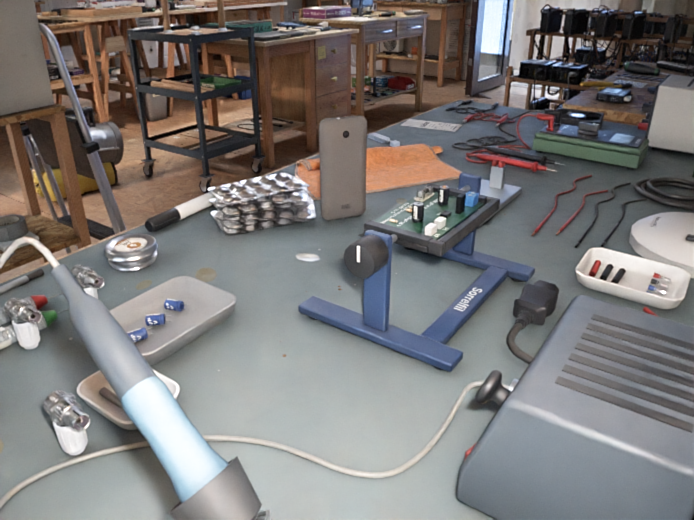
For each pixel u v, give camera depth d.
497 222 0.702
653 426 0.261
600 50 3.528
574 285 0.564
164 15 2.842
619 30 3.622
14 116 1.564
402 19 4.103
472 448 0.342
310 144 3.685
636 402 0.276
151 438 0.235
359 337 0.485
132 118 4.552
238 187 0.693
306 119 3.628
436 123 1.137
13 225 1.760
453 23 5.876
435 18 5.465
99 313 0.255
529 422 0.276
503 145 1.003
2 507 0.326
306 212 0.686
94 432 0.383
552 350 0.315
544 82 3.052
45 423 0.390
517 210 0.736
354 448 0.373
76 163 1.874
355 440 0.379
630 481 0.255
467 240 0.590
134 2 4.510
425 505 0.332
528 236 0.666
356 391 0.423
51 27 3.531
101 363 0.246
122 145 3.088
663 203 0.751
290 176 0.739
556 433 0.269
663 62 1.828
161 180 3.222
